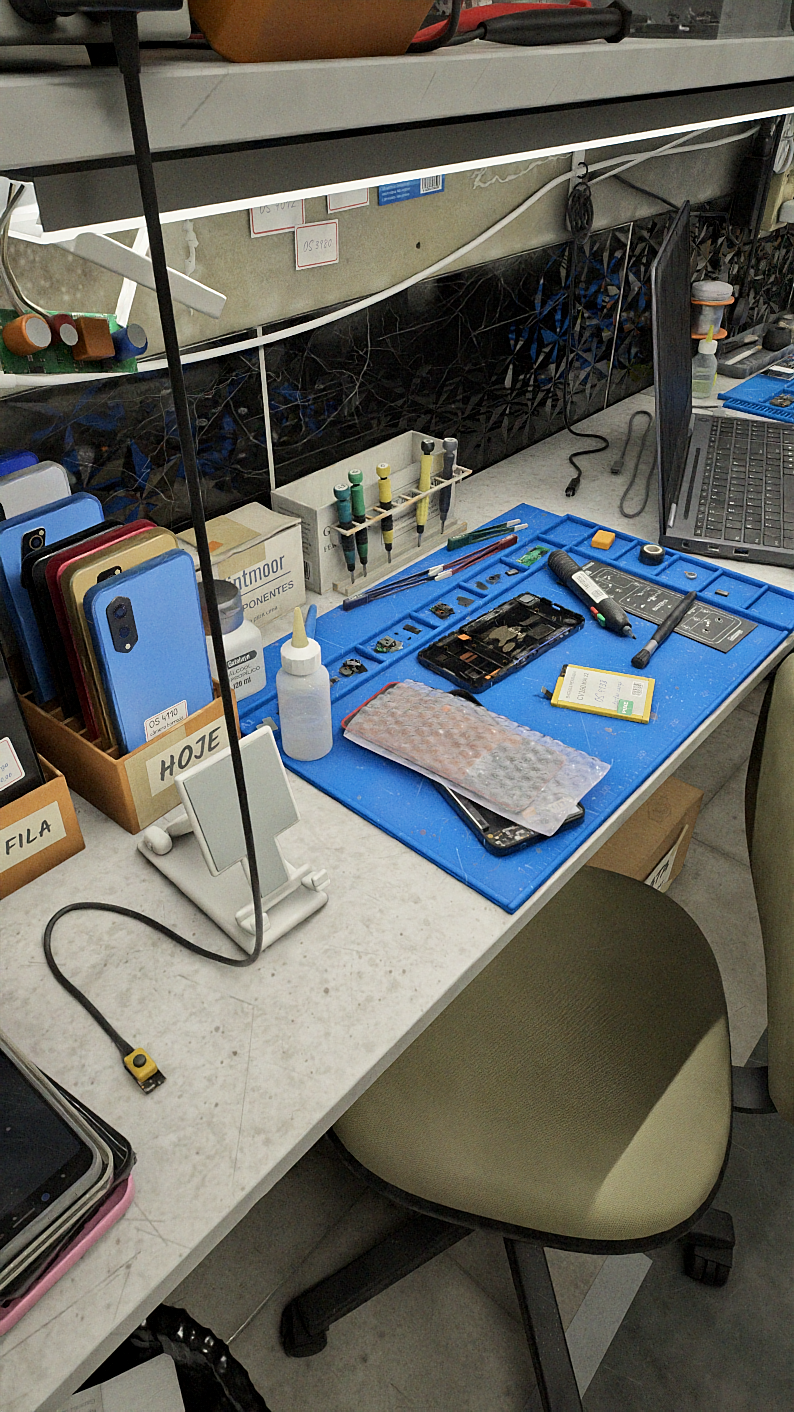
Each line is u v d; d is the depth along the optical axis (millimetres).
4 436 612
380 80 292
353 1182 1239
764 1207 1211
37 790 535
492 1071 811
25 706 606
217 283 696
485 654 746
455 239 875
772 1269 1152
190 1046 473
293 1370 1068
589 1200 730
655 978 889
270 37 269
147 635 540
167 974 508
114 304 640
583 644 764
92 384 644
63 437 644
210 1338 812
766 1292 1131
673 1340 1091
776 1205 1213
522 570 860
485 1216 747
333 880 562
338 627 785
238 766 372
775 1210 1208
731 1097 831
